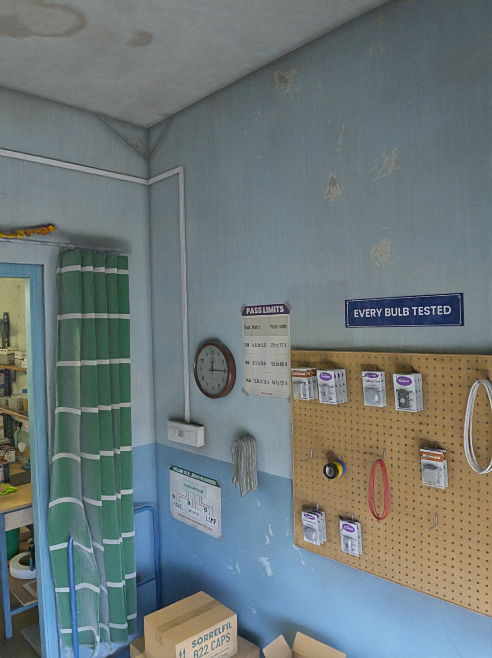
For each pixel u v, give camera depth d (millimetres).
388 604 1608
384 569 1591
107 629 2187
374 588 1646
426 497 1484
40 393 2176
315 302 1810
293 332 1889
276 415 1960
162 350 2518
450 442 1429
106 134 2411
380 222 1610
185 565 2419
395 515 1561
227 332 2159
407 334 1550
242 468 1973
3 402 3900
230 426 2157
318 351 1770
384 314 1605
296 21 1672
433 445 1467
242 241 2081
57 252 2224
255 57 1906
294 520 1865
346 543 1646
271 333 1970
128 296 2284
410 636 1549
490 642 1366
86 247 2197
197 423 2324
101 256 2189
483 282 1377
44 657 2171
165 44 1794
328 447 1749
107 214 2411
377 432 1610
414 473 1512
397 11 1540
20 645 2650
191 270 2334
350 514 1685
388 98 1575
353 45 1664
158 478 2571
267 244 1977
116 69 1961
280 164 1918
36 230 2114
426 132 1486
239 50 1852
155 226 2543
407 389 1470
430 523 1475
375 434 1611
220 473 2212
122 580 2237
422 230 1506
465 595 1396
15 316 4051
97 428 2137
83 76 2005
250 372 2060
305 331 1846
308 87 1810
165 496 2529
